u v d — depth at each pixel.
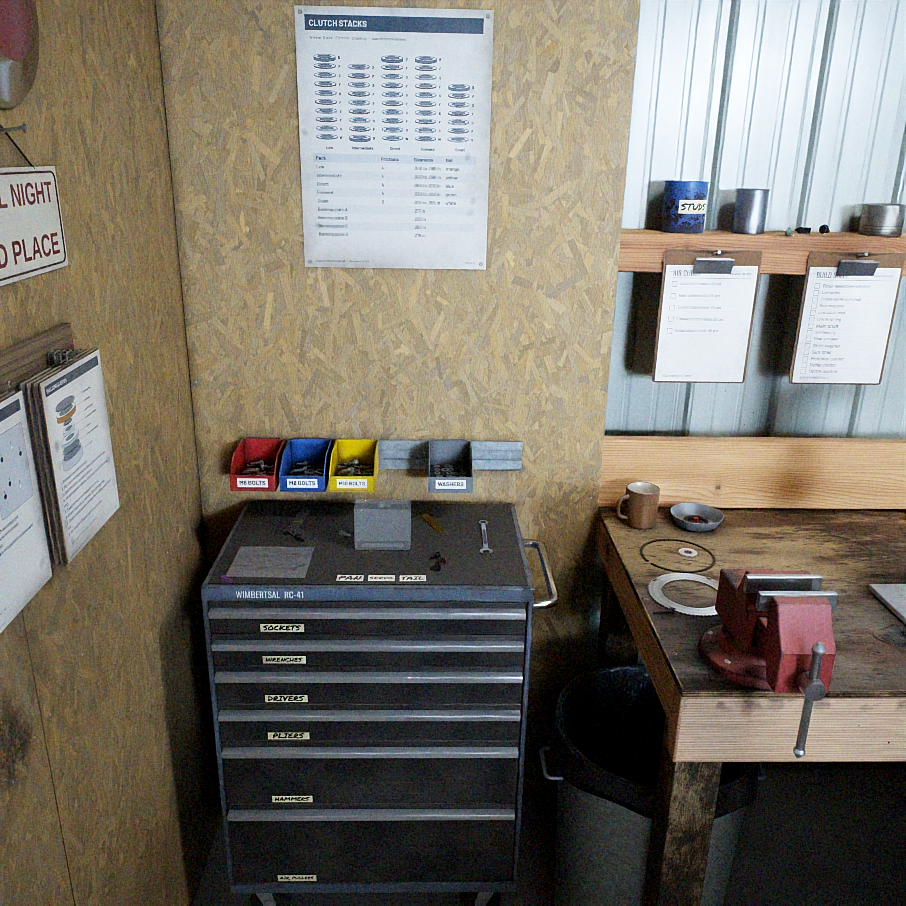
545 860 2.235
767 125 1.981
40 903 1.259
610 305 1.979
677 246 1.936
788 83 1.951
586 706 2.050
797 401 2.219
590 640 2.451
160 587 1.809
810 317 1.992
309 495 2.125
